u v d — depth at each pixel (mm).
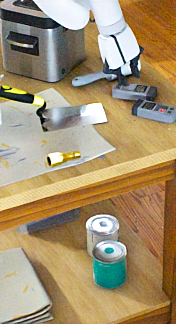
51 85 2569
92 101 2484
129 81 2575
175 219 2498
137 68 2459
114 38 2337
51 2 2219
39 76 2584
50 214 2300
